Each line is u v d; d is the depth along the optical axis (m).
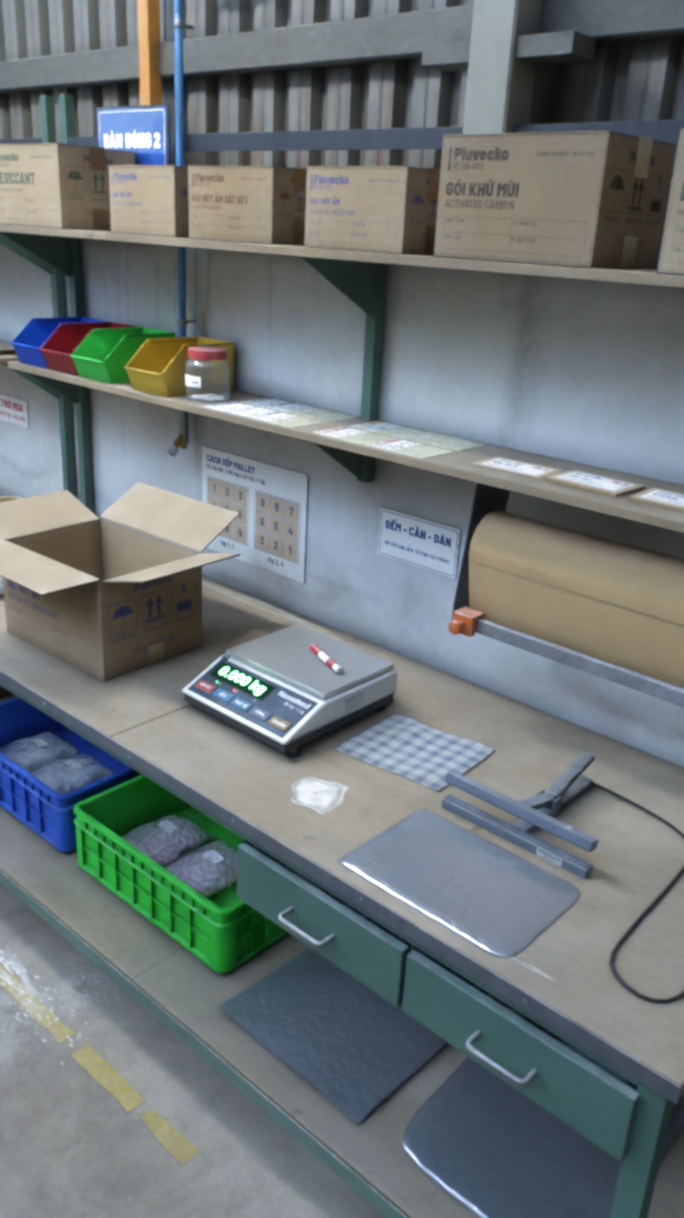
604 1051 1.303
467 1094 1.991
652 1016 1.343
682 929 1.516
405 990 1.560
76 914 2.445
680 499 1.704
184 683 2.228
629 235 1.620
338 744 2.002
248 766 1.904
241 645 2.177
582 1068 1.346
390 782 1.874
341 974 2.271
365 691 2.058
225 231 2.094
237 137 2.353
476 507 1.987
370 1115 1.933
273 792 1.821
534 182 1.588
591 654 1.862
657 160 1.617
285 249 1.978
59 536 2.484
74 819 2.638
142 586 2.220
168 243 2.212
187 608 2.351
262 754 1.949
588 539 1.846
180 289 2.592
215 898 2.501
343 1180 1.850
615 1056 1.292
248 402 2.426
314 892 1.667
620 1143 1.333
